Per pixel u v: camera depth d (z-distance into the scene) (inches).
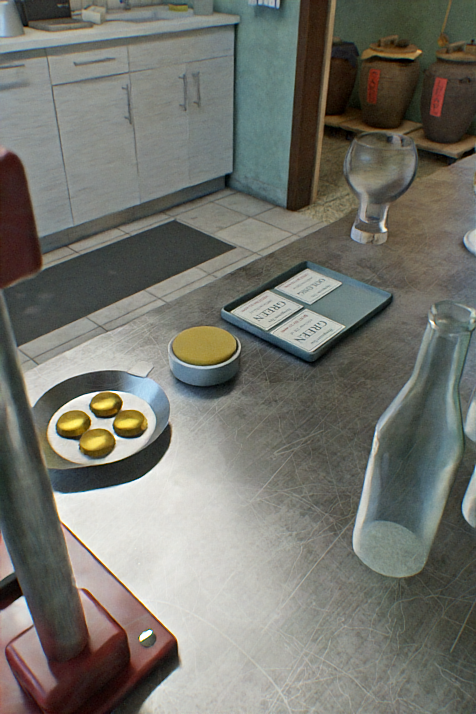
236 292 31.35
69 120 99.88
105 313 93.56
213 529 19.13
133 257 108.83
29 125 95.15
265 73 117.86
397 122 163.08
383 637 16.34
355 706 14.89
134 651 15.34
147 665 15.08
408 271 33.61
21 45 88.22
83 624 13.68
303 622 16.65
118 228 119.27
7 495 10.26
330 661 15.78
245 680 15.35
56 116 98.06
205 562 18.14
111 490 20.35
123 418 22.68
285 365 26.27
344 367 26.24
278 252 35.24
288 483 20.76
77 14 112.10
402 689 15.24
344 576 17.84
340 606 17.06
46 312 93.25
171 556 18.29
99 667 13.95
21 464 10.01
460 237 37.41
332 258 34.74
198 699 14.95
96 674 13.99
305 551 18.53
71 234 112.87
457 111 146.39
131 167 113.39
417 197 42.77
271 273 33.12
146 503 19.93
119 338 27.72
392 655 15.94
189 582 17.58
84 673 13.62
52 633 12.97
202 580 17.65
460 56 141.47
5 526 10.83
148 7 124.78
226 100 124.03
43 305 94.83
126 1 119.16
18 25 91.36
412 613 16.93
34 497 10.58
